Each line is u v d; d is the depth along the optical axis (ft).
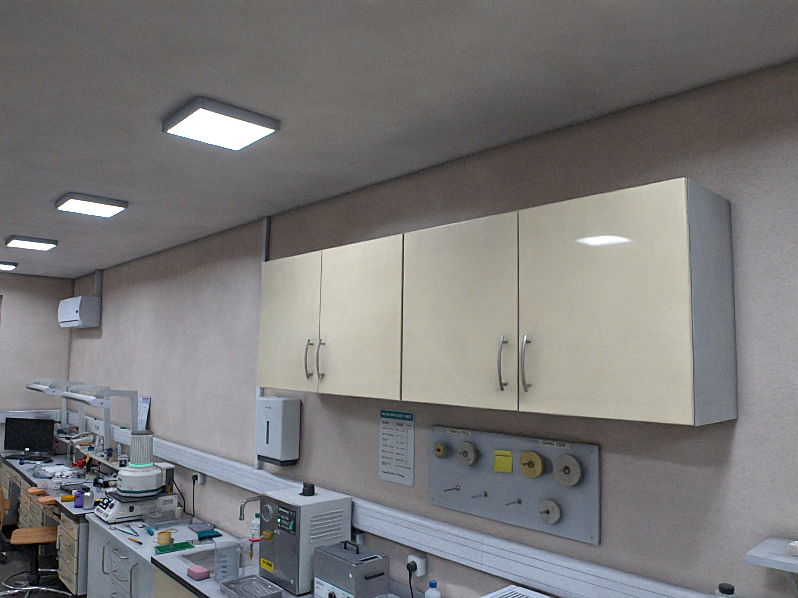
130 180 9.187
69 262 17.715
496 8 4.511
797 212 5.012
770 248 5.152
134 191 9.816
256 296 11.667
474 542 7.049
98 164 8.402
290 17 4.678
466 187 7.862
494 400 5.934
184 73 5.637
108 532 11.574
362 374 7.459
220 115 6.353
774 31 4.663
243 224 12.244
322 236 10.182
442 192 8.178
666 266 4.773
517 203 7.234
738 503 5.171
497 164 7.508
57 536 13.771
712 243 5.037
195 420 13.254
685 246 4.672
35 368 20.633
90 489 15.019
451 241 6.531
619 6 4.429
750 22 4.555
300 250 10.647
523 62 5.346
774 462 4.990
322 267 8.270
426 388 6.632
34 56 5.271
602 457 6.166
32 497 15.374
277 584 8.378
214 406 12.624
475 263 6.256
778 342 5.049
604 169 6.411
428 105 6.323
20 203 10.642
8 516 19.726
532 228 5.763
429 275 6.737
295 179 9.069
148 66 5.492
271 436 10.184
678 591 5.338
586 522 6.169
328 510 8.401
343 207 9.810
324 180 9.102
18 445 19.421
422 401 6.661
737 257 5.352
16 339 20.282
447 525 7.537
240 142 7.168
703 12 4.455
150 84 5.869
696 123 5.712
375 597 7.453
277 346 8.965
